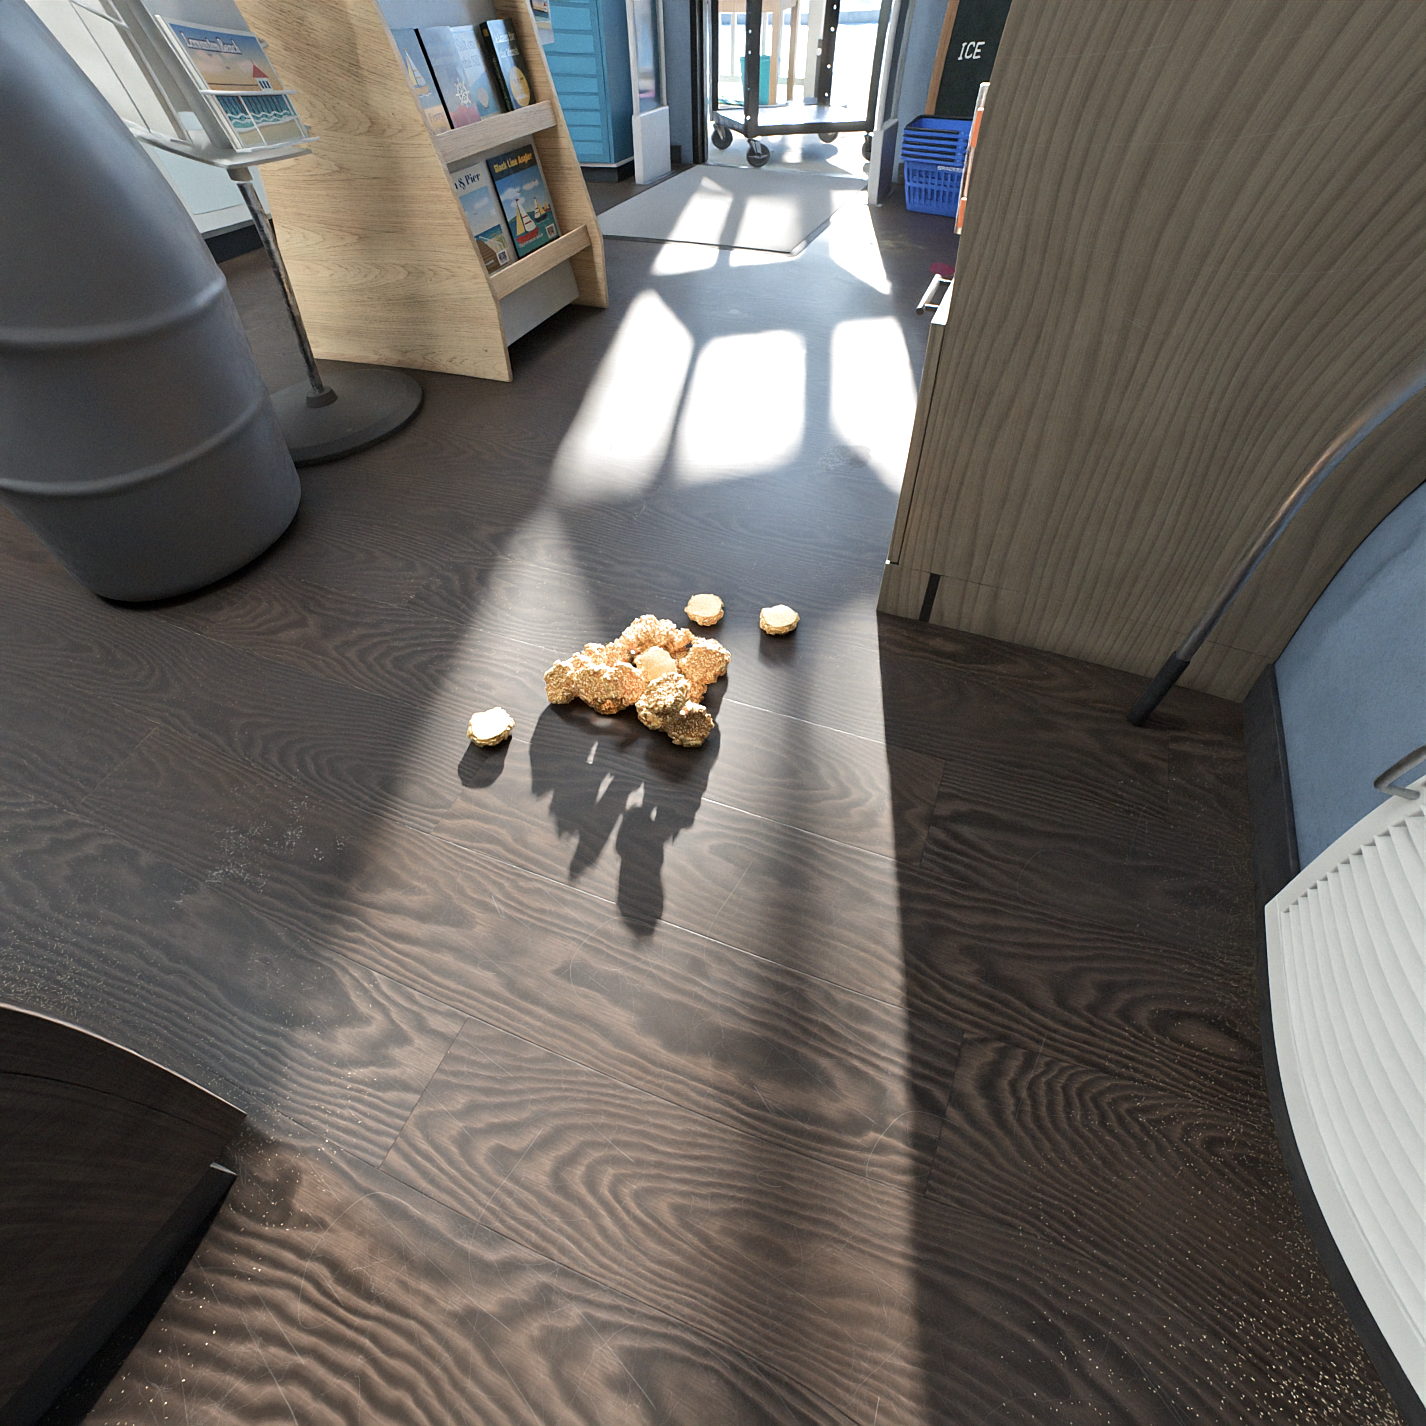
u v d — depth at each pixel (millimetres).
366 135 1555
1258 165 728
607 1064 815
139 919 924
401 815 1034
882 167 2944
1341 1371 658
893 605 1278
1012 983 866
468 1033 838
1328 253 752
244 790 1064
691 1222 710
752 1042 829
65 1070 504
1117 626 1146
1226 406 867
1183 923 906
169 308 1087
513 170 1866
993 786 1052
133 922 921
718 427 1728
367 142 1564
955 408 1012
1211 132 722
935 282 1172
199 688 1202
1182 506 978
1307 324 787
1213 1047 802
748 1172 741
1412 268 751
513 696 1178
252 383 1294
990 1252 682
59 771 1089
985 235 845
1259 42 694
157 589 1307
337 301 1903
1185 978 858
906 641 1248
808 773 1071
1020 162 778
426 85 1543
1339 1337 668
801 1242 695
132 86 1270
